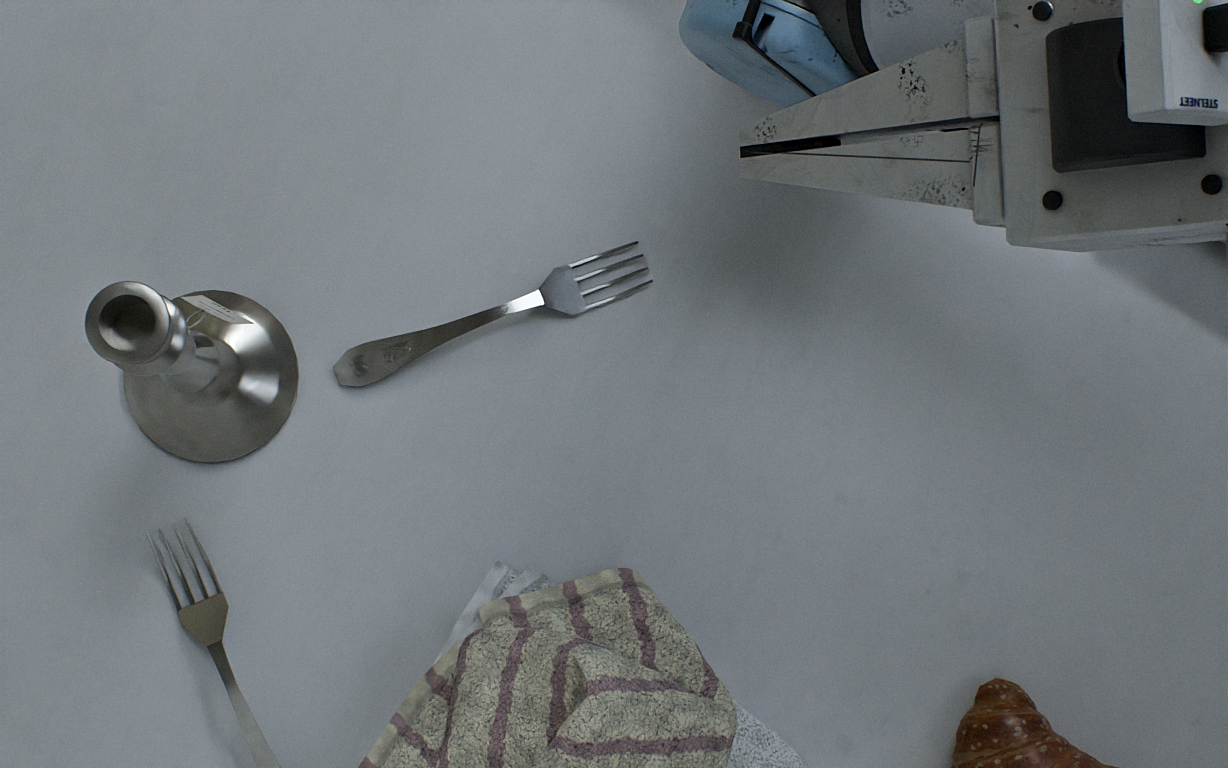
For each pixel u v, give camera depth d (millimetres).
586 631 1114
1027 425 1158
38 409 1161
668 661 1100
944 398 1159
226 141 1175
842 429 1158
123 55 1180
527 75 1178
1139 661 1145
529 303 1151
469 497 1155
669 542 1152
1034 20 745
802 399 1160
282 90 1178
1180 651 1145
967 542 1152
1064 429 1157
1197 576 1149
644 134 1174
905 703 1143
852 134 808
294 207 1171
